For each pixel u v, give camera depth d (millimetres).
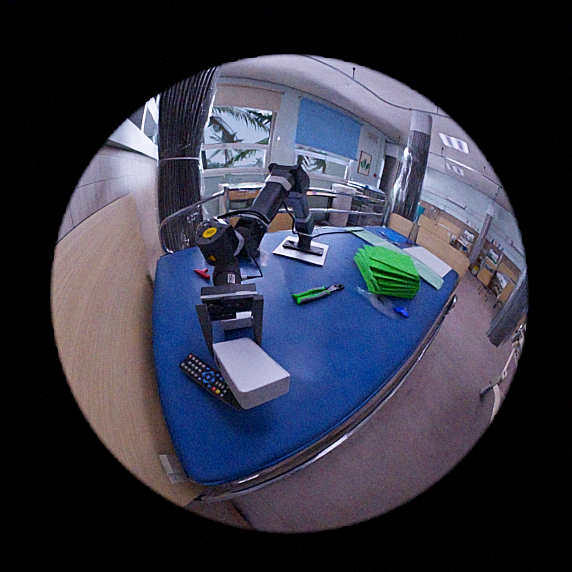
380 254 694
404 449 645
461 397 853
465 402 800
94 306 191
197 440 218
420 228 1327
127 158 462
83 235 154
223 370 242
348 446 722
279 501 438
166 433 276
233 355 264
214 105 1173
